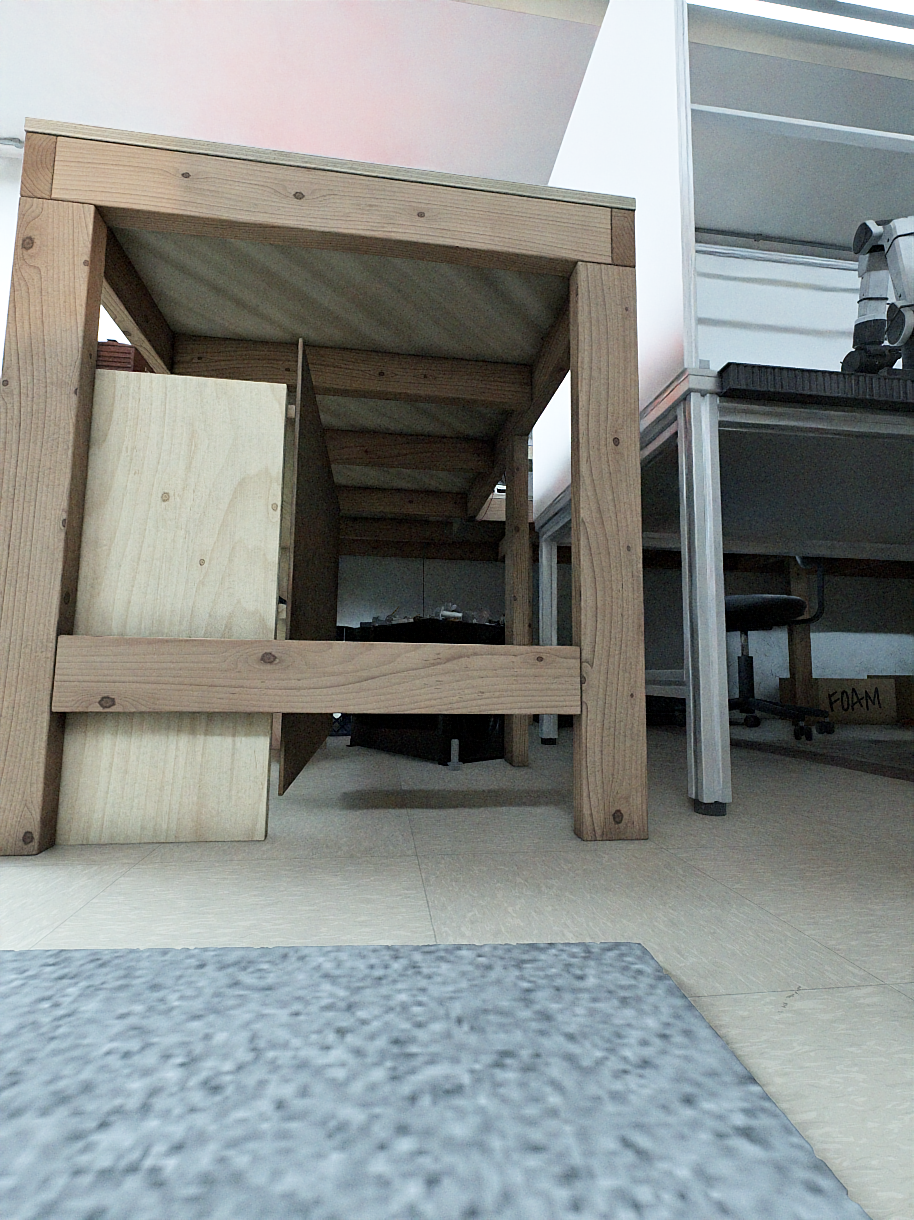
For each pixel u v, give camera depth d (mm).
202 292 1004
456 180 779
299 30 2216
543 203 795
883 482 1329
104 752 682
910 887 569
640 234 1089
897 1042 325
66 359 685
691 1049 289
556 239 791
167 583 712
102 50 2298
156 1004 321
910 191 2904
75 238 701
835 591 3153
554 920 480
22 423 671
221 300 1025
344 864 613
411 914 488
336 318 1072
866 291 1216
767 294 2027
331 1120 239
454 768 1219
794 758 1490
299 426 778
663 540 1830
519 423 1320
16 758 633
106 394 725
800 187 2890
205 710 665
